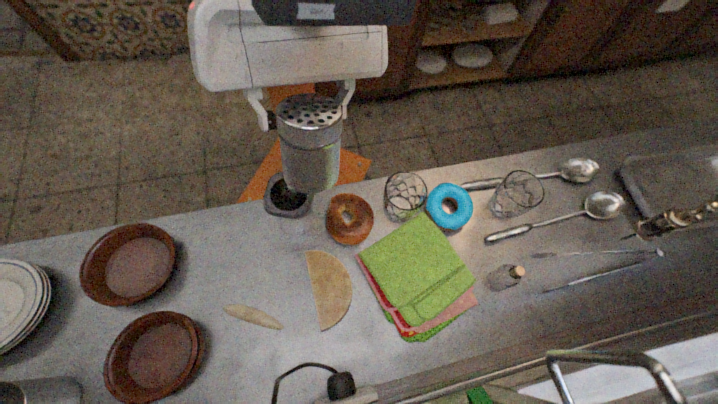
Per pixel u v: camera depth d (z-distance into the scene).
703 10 1.832
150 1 1.665
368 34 0.344
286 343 0.543
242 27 0.282
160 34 1.824
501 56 1.960
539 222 0.665
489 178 0.711
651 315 0.509
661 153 0.730
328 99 0.357
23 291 0.524
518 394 0.289
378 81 1.707
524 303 0.605
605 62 2.016
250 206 0.637
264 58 0.300
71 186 1.553
